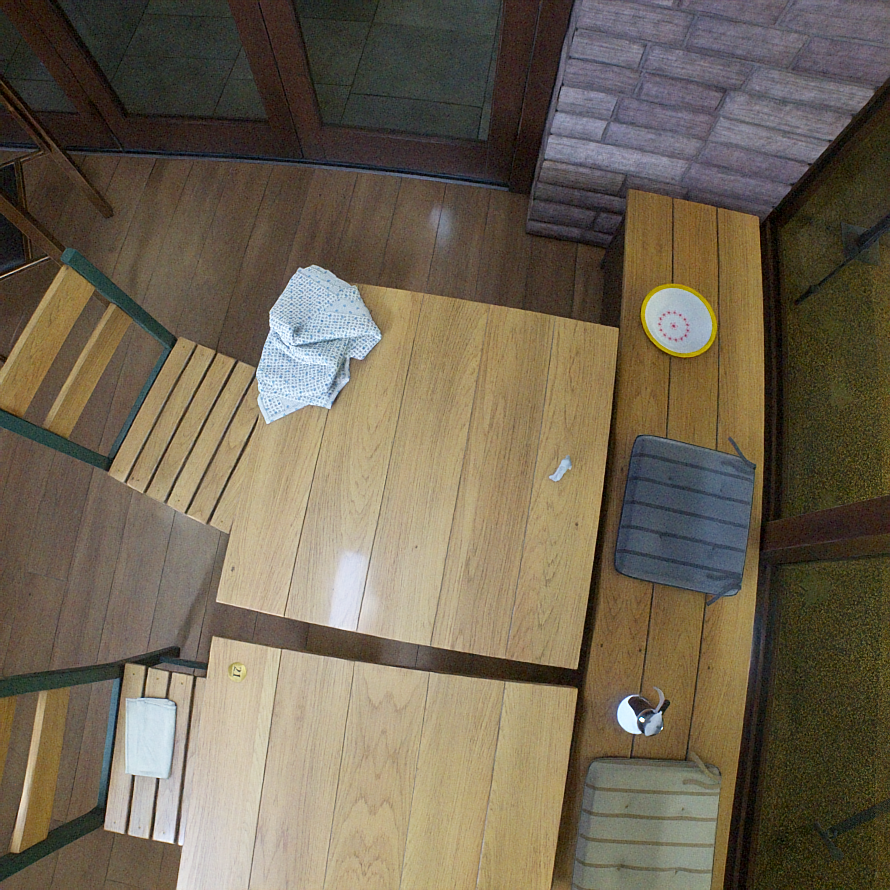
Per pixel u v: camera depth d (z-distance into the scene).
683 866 1.198
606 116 1.488
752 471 1.408
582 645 1.537
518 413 1.186
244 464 1.465
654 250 1.628
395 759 1.034
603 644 1.382
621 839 1.211
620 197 1.822
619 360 1.556
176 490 1.449
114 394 1.979
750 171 1.559
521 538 1.129
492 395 1.195
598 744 1.327
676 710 1.343
